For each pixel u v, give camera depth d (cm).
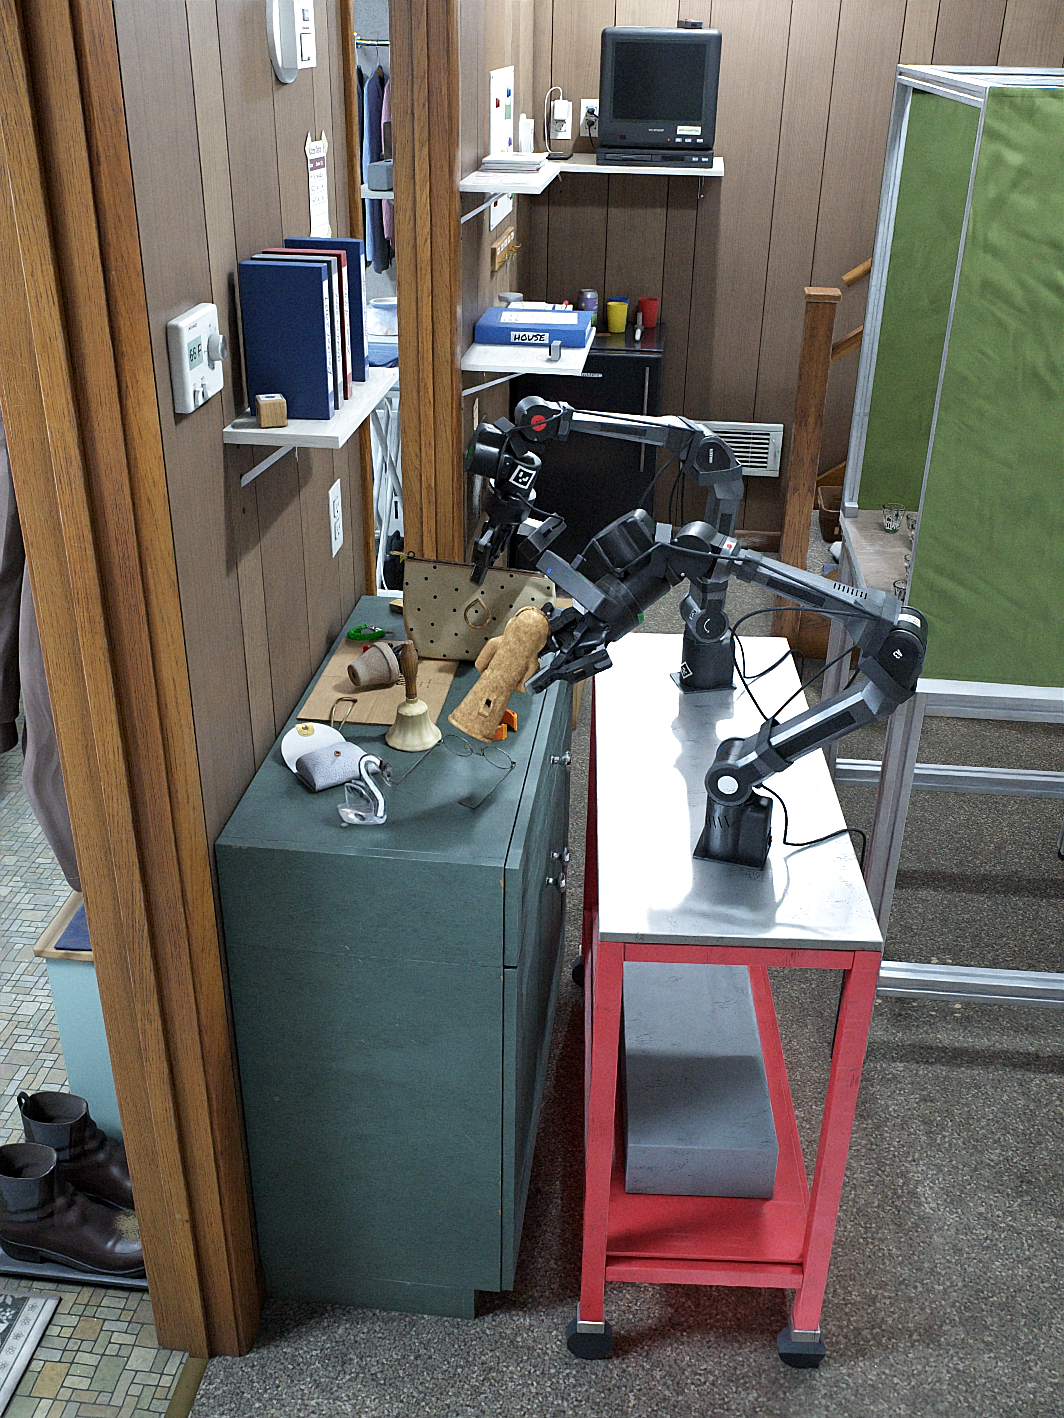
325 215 205.9
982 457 203.7
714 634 220.3
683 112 409.0
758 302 470.2
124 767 155.1
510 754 195.5
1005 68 252.1
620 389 436.4
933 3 422.8
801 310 469.7
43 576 146.1
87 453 139.0
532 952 201.1
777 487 499.6
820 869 179.2
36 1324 206.8
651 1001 228.4
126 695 151.8
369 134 524.4
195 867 164.7
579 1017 273.0
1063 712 223.8
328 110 204.2
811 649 425.6
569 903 307.8
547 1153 240.4
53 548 144.4
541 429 200.2
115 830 159.3
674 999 229.0
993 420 201.0
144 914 164.6
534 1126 228.1
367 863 172.1
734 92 440.8
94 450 138.7
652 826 188.0
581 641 165.6
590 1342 201.9
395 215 313.7
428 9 292.7
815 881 176.7
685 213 459.5
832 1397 198.9
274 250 172.8
